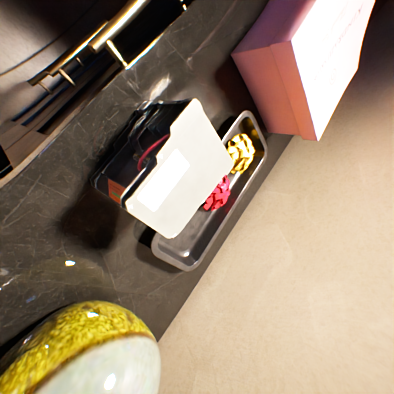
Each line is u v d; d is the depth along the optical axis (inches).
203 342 13.81
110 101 8.63
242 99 13.66
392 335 10.33
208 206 13.21
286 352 11.48
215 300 15.04
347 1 11.31
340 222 13.92
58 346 7.25
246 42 11.76
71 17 34.47
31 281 8.43
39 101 29.02
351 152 16.26
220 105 12.58
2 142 18.27
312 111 12.34
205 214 14.10
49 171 7.85
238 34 12.00
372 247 12.25
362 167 15.18
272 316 12.82
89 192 9.06
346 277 12.07
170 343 14.77
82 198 8.94
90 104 8.17
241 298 14.29
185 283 14.81
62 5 33.90
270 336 12.26
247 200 17.14
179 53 10.00
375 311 10.81
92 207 9.31
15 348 7.92
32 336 7.96
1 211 7.28
